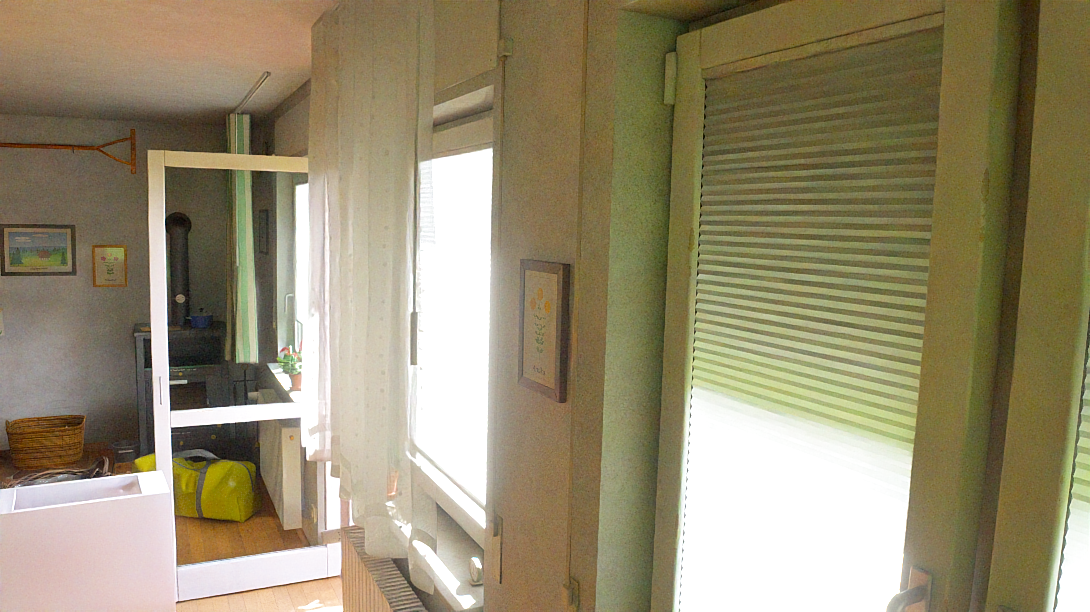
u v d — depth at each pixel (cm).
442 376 245.3
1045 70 76.0
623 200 134.6
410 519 196.1
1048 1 75.3
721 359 125.0
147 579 300.7
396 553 197.5
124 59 339.0
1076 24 72.9
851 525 101.8
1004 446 86.6
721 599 125.6
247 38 297.2
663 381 137.1
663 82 135.8
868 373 98.8
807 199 107.3
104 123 559.0
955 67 85.1
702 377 129.2
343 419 234.2
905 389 94.1
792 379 110.9
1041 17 76.1
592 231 139.4
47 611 281.9
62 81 396.4
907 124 92.9
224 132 598.4
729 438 123.8
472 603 192.0
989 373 86.2
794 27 106.8
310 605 358.5
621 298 136.6
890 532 96.0
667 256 140.2
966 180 84.4
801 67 108.0
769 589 115.6
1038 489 77.7
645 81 134.1
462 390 230.6
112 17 265.3
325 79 243.4
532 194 160.7
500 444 178.7
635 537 143.9
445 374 243.7
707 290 127.5
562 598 148.8
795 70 108.8
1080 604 74.9
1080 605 74.8
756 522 118.6
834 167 103.3
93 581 289.9
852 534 101.8
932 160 89.8
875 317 97.8
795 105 109.0
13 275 540.7
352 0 220.0
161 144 578.6
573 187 145.2
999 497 81.7
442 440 247.1
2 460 544.0
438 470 248.8
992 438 87.9
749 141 118.1
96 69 362.9
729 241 122.2
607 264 135.1
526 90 162.1
